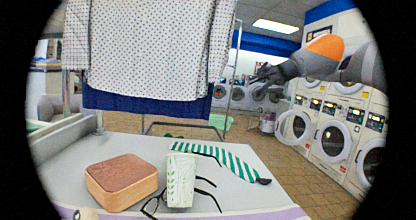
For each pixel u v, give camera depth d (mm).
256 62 7015
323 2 2483
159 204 349
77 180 367
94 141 586
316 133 2476
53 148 439
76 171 399
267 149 2975
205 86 461
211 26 440
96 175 328
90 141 580
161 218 310
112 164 380
